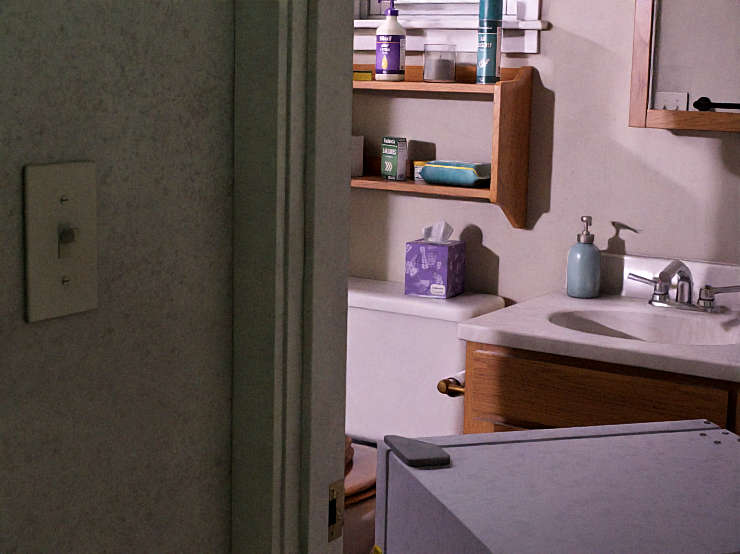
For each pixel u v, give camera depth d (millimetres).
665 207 2889
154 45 1008
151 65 1007
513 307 2758
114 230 992
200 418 1106
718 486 1496
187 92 1047
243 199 1107
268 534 1140
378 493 1649
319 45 1091
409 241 3266
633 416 2401
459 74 3116
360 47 3261
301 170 1107
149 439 1053
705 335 2694
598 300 2869
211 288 1100
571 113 2984
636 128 2903
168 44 1021
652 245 2917
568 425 2476
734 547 1305
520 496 1444
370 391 3145
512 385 2532
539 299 2863
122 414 1022
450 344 2998
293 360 1128
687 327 2722
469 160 3144
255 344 1120
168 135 1033
